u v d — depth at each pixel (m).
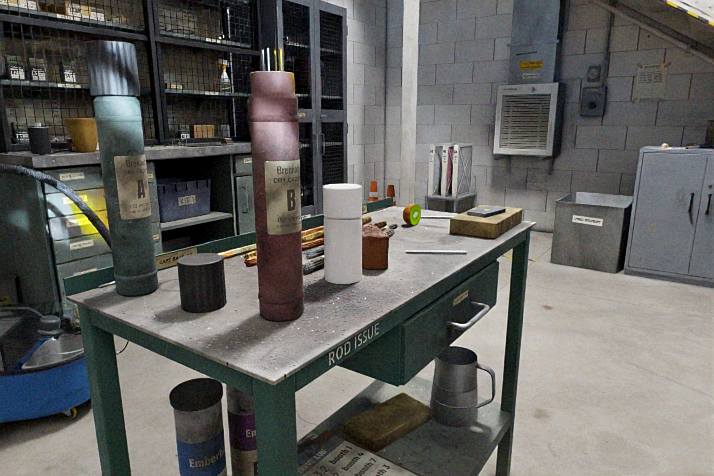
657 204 3.259
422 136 5.311
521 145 4.460
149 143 2.832
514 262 1.323
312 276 0.861
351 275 0.820
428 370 2.142
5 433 1.716
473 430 1.340
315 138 3.850
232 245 1.030
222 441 0.859
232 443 0.925
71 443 1.662
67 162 2.165
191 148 2.681
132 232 0.740
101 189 2.335
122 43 0.684
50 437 1.694
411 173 4.157
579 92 4.354
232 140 3.294
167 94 3.152
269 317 0.666
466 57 4.870
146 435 1.703
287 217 0.634
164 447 1.641
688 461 1.569
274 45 3.407
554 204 4.663
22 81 2.322
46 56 2.645
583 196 4.049
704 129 3.895
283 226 0.634
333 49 3.895
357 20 4.876
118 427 0.823
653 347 2.354
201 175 3.162
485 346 2.368
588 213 3.514
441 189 4.759
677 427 1.743
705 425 1.754
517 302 1.340
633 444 1.652
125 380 2.064
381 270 0.895
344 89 4.070
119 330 0.710
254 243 1.081
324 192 0.802
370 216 1.396
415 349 0.804
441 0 4.902
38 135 2.081
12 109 2.548
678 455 1.597
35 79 2.461
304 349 0.587
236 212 3.272
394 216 1.395
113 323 0.717
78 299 0.753
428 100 5.190
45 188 2.133
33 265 2.307
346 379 2.069
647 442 1.662
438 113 5.154
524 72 4.405
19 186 2.224
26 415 1.660
